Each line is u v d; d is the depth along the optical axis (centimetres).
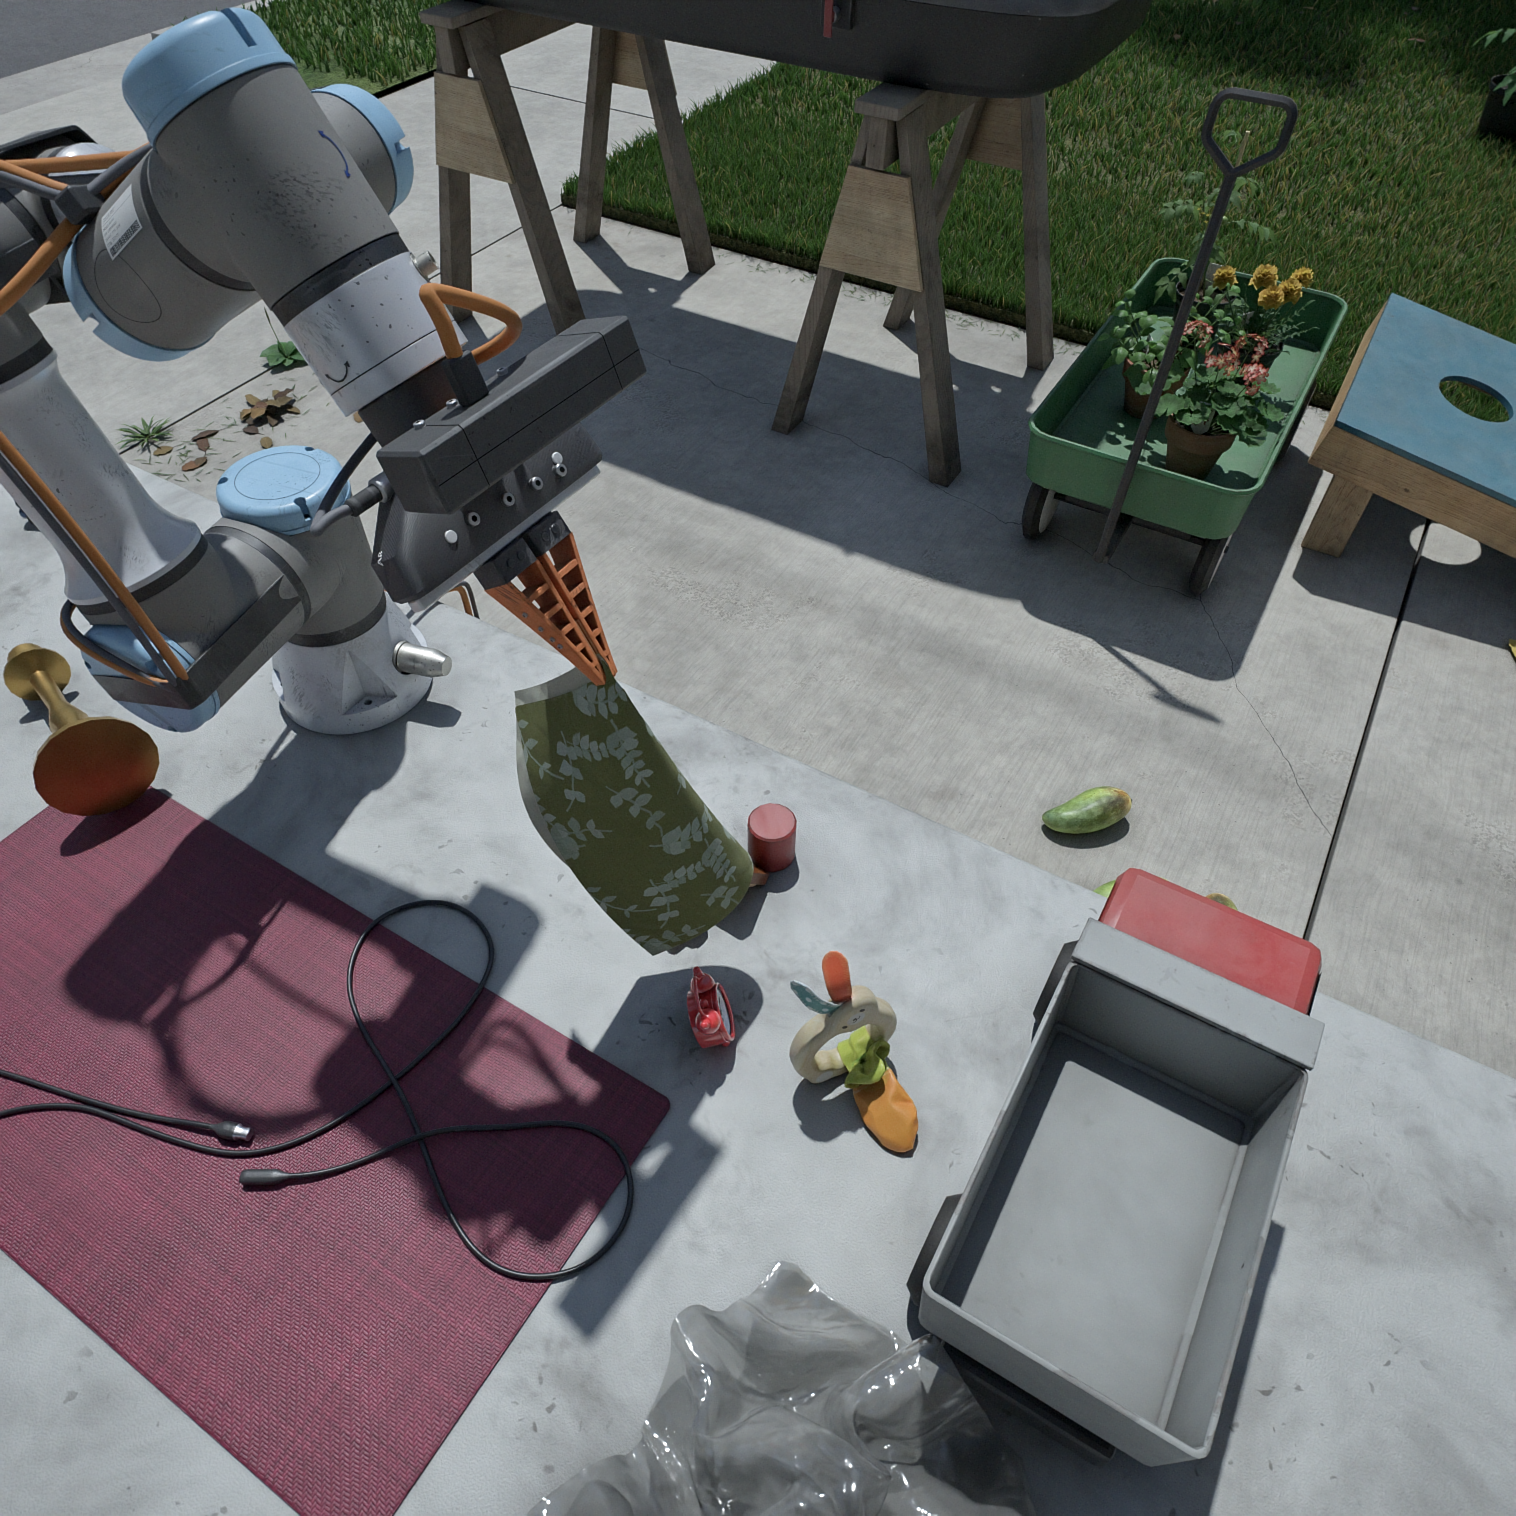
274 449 78.6
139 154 46.3
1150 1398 50.4
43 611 97.6
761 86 397.3
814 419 256.6
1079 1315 52.7
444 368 40.6
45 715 89.0
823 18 188.4
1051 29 176.7
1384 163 345.9
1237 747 187.0
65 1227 61.8
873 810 82.7
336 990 72.0
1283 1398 56.5
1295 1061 54.8
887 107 187.3
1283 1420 55.9
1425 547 224.8
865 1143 65.5
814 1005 61.7
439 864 79.1
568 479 50.5
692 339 282.2
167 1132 65.5
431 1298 59.4
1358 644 204.8
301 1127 65.8
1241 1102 58.8
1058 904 77.1
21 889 77.3
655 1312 59.1
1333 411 214.6
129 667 67.0
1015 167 251.2
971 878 78.5
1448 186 335.1
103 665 69.1
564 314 265.2
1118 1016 59.8
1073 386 216.3
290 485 75.6
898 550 223.2
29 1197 62.9
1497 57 423.3
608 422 255.3
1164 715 192.0
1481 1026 151.8
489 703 90.2
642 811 58.2
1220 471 207.1
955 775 182.4
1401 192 333.1
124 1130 65.6
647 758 56.3
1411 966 158.2
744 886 66.7
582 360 43.7
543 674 92.5
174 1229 61.8
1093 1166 57.6
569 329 46.1
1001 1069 68.7
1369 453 201.6
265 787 83.9
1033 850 171.9
